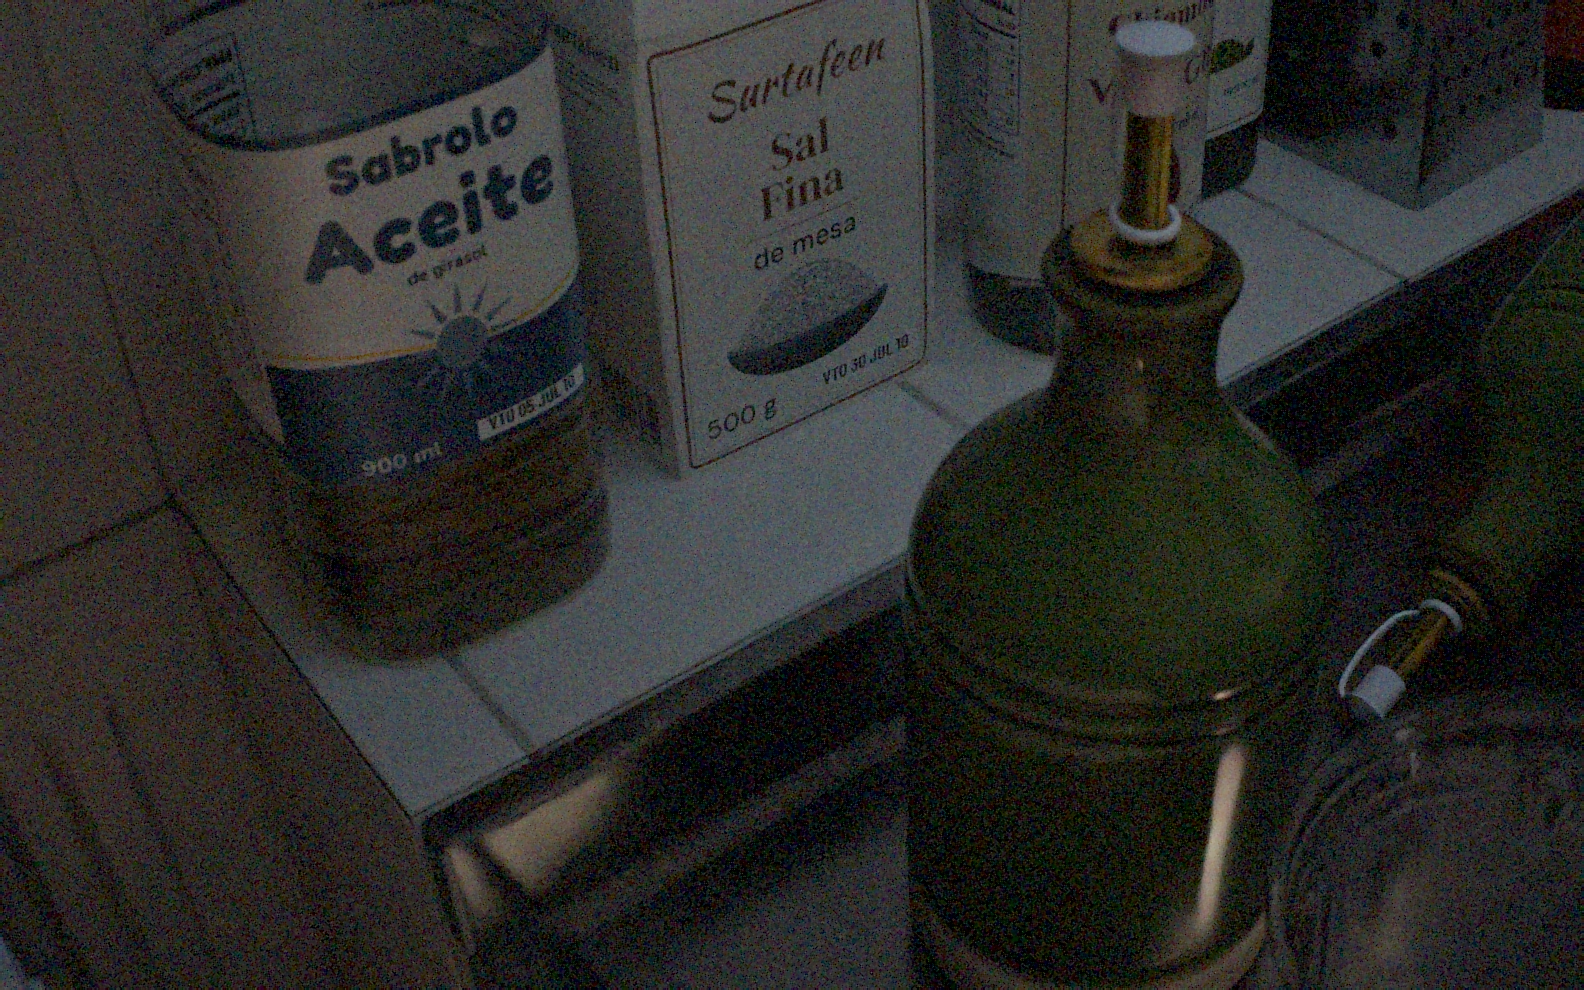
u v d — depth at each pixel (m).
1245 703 0.341
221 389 0.500
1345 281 0.560
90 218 0.450
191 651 0.537
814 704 0.458
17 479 0.473
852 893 0.441
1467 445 0.509
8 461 0.468
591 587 0.467
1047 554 0.336
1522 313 0.490
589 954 0.430
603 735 0.428
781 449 0.507
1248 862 0.377
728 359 0.483
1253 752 0.352
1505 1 0.577
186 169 0.379
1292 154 0.622
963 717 0.357
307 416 0.397
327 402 0.394
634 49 0.419
